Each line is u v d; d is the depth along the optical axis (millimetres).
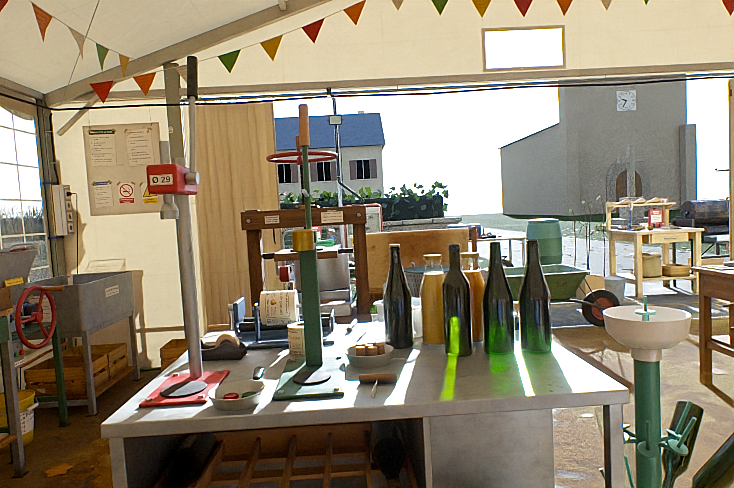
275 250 4281
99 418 3266
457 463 1484
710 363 3263
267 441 1434
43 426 3185
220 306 4308
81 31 3425
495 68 4289
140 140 4215
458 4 4247
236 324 1695
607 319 1478
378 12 4236
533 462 1491
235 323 1691
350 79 4264
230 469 1463
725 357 3780
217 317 4322
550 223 6481
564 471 2316
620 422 1089
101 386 3531
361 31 4242
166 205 1162
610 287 6063
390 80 4217
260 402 1117
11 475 2569
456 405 1065
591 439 2609
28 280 3860
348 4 4224
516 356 1348
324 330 1718
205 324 4306
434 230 3742
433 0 4018
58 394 3152
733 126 4340
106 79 4102
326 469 1230
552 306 5953
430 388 1145
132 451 1127
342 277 3794
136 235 4290
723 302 5649
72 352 3922
